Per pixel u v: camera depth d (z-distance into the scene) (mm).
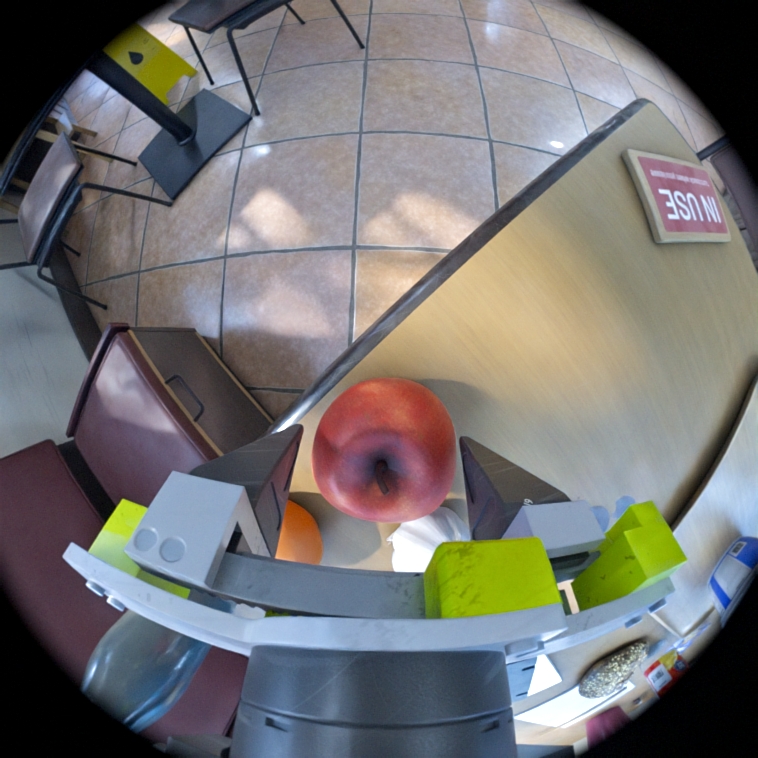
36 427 497
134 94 452
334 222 848
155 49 513
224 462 89
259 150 827
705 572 167
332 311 884
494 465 103
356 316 881
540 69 677
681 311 147
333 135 806
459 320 164
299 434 124
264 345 913
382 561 188
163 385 538
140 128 830
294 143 817
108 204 891
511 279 158
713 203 116
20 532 268
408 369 170
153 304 929
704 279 139
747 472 148
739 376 144
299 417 178
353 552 188
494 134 760
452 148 783
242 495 65
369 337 171
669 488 164
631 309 152
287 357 912
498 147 767
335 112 790
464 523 162
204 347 805
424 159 797
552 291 157
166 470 507
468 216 814
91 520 457
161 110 592
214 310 912
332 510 185
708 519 159
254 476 84
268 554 83
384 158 806
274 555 89
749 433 144
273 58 755
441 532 144
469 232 821
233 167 841
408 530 150
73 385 715
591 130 706
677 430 158
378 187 823
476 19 648
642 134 127
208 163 843
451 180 801
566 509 65
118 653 80
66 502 421
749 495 150
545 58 658
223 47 744
